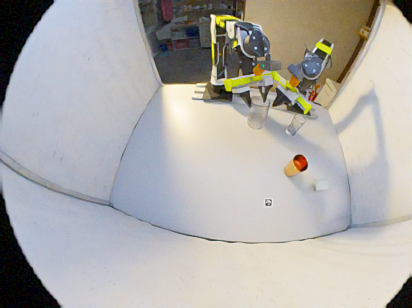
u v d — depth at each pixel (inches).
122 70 17.53
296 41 41.68
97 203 14.92
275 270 7.07
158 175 21.56
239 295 4.02
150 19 85.31
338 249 8.11
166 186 20.73
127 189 19.93
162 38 103.32
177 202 19.60
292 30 37.06
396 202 6.10
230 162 23.00
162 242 11.15
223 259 9.63
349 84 20.12
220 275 6.32
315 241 13.92
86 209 9.19
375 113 13.14
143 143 24.50
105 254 4.01
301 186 20.91
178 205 19.38
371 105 13.94
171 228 17.54
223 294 4.00
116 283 2.28
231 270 7.44
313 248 10.80
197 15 90.27
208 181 21.40
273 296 3.46
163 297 2.81
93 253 3.24
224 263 8.67
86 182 13.21
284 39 42.71
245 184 21.24
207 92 29.97
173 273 5.47
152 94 30.93
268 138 25.41
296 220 18.13
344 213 17.57
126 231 10.18
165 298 2.79
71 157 10.18
